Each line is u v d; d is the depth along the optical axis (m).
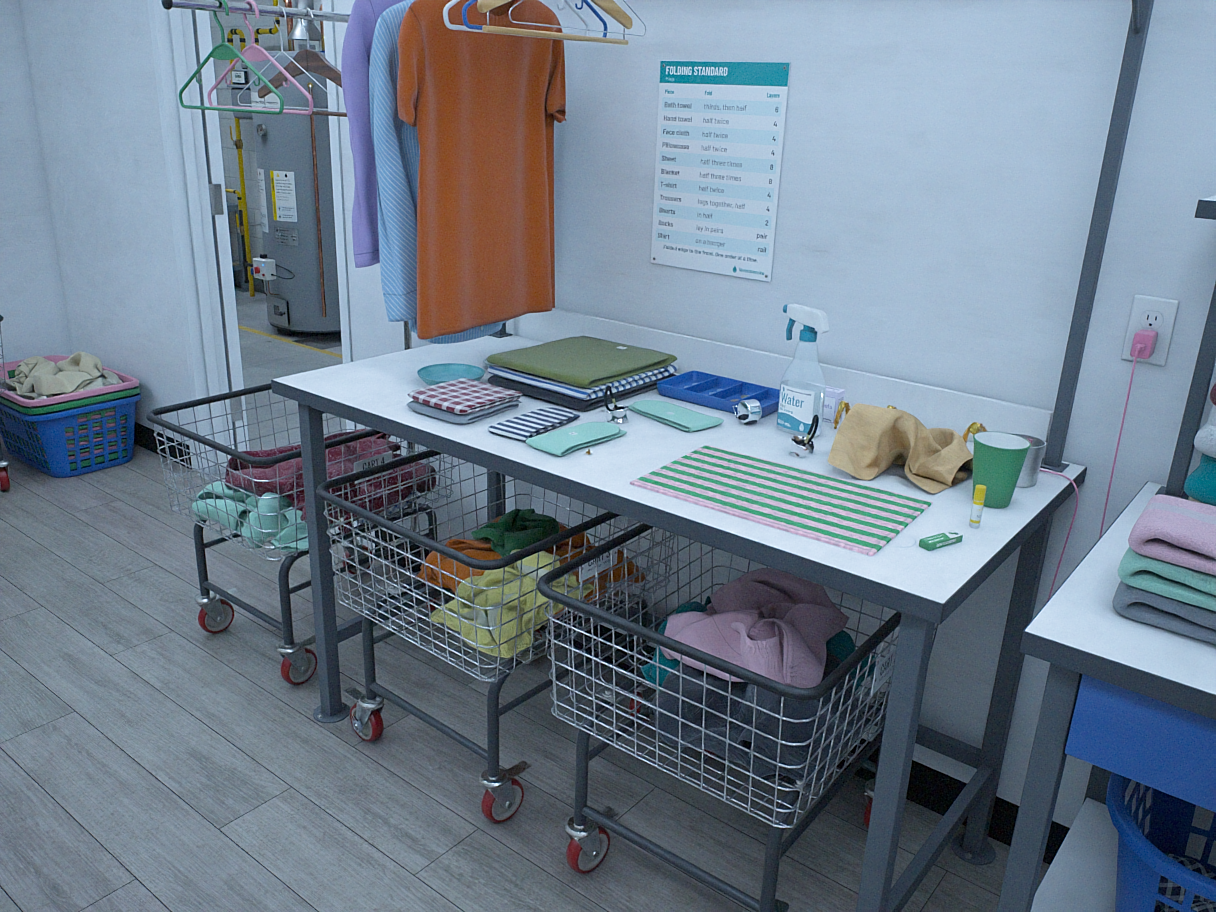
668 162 2.222
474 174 2.101
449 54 1.966
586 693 2.592
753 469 1.731
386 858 2.014
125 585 3.051
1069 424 1.827
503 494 2.757
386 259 2.087
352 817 2.123
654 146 2.240
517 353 2.170
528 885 1.959
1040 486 1.713
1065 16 1.668
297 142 5.636
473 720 2.464
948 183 1.856
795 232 2.076
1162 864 1.359
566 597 1.699
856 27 1.891
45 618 2.850
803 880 1.997
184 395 3.869
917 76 1.843
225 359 3.855
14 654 2.669
